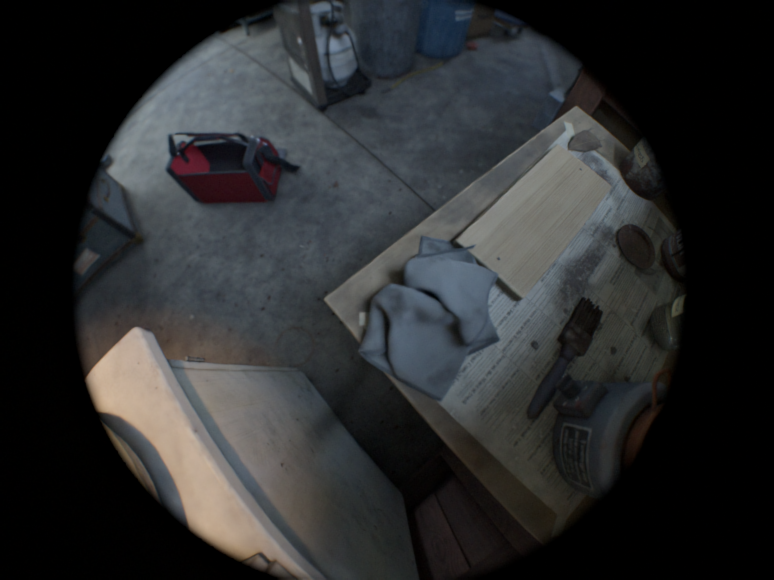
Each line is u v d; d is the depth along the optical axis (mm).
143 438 274
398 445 1023
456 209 416
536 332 358
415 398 334
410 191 1373
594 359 346
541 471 304
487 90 1628
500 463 309
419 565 605
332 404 1069
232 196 1305
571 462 260
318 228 1309
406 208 1342
